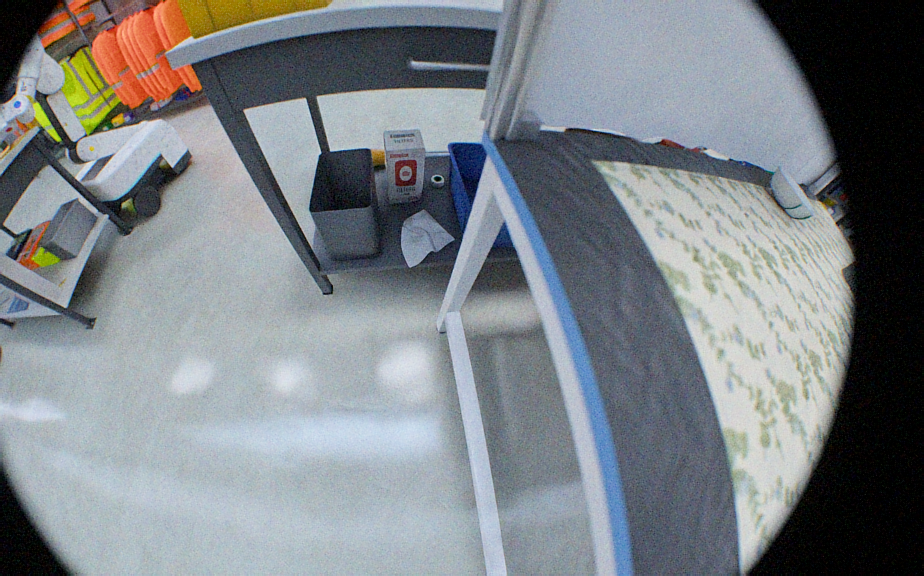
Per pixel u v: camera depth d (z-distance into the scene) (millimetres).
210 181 1326
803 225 262
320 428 768
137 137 1008
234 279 1018
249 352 877
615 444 134
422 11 247
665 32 173
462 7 244
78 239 862
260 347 887
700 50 175
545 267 209
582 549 562
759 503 89
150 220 1199
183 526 568
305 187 1268
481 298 985
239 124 369
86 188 847
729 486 105
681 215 232
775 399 128
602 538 135
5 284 454
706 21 139
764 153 311
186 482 644
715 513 97
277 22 235
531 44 183
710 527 93
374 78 342
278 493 663
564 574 527
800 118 205
